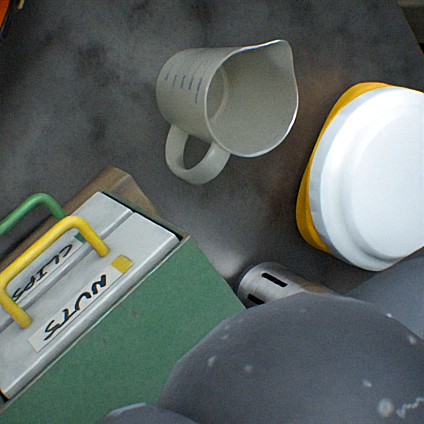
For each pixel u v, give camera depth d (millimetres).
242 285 676
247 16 641
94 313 444
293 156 688
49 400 436
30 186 589
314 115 689
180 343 466
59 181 598
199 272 463
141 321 452
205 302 469
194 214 655
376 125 627
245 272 682
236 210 673
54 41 575
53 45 575
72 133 595
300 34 667
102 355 445
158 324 457
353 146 626
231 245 678
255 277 669
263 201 683
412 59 725
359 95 650
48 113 584
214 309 472
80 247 510
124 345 450
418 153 644
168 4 609
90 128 601
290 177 691
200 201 656
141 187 629
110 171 599
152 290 451
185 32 620
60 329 445
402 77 724
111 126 608
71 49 582
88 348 440
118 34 596
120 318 445
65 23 576
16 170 581
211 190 658
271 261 691
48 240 464
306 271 719
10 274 458
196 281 463
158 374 464
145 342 456
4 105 568
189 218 654
